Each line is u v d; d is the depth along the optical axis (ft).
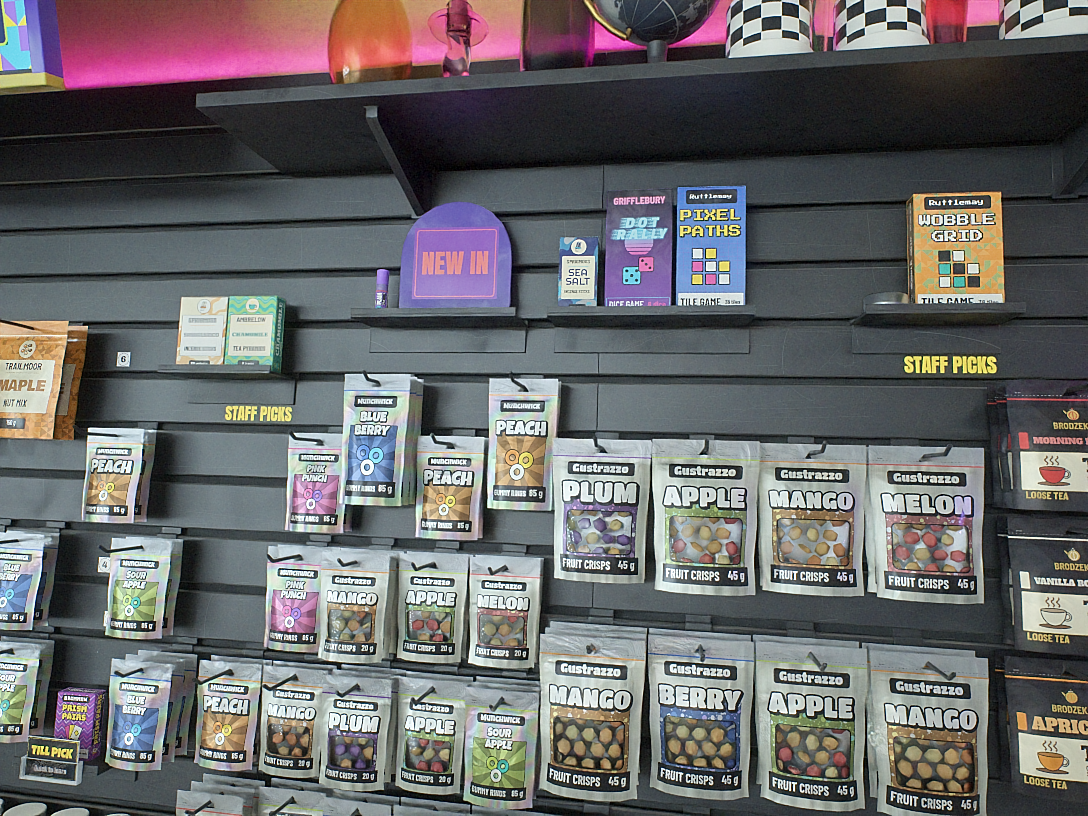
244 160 3.548
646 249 2.979
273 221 3.502
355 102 2.779
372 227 3.388
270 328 3.243
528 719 2.786
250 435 3.378
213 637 3.298
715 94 2.638
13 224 3.744
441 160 3.284
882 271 2.968
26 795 3.390
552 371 3.162
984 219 2.794
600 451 3.078
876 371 2.929
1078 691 2.539
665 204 2.984
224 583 3.318
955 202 2.817
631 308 2.898
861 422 2.917
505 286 3.136
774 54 2.492
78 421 3.607
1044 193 2.894
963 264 2.789
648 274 2.967
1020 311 2.647
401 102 2.768
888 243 2.976
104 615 3.403
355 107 2.818
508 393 3.017
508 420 2.994
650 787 2.901
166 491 3.421
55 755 3.079
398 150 3.055
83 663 3.396
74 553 3.469
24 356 3.370
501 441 2.983
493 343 3.209
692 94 2.643
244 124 2.990
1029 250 2.879
